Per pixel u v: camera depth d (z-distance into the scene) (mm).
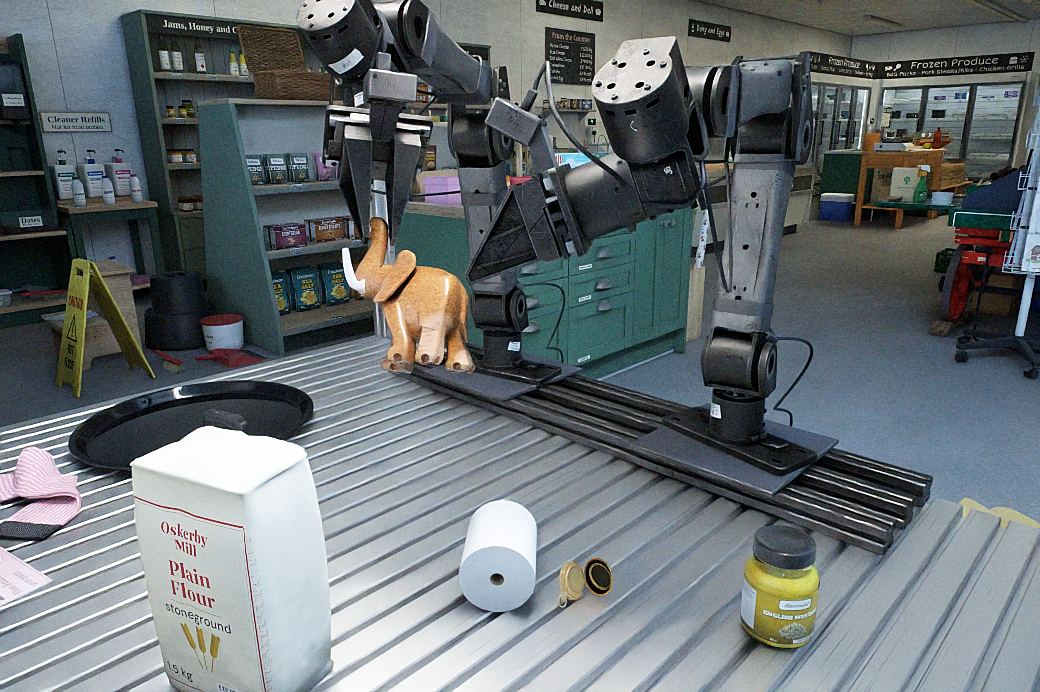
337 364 1332
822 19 12028
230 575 479
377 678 564
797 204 7963
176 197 5596
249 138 3978
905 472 828
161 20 4944
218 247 4162
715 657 582
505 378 1134
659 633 611
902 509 757
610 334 3353
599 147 8554
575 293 3103
